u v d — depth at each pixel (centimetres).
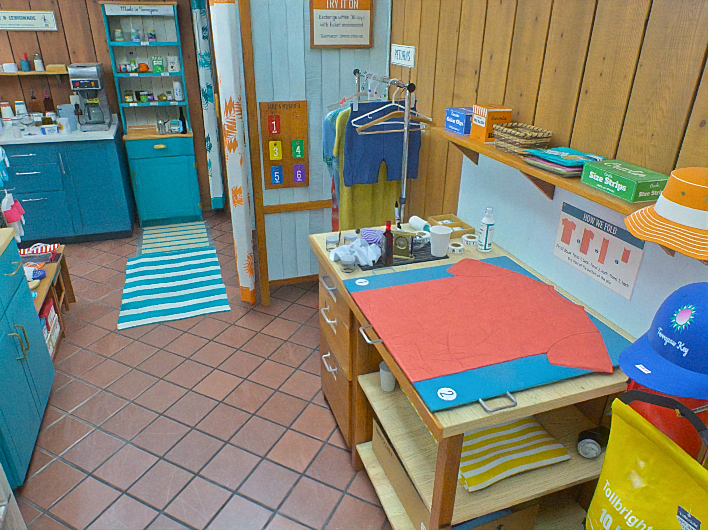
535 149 173.4
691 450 114.4
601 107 157.3
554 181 152.5
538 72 182.0
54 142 391.9
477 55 216.3
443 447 127.5
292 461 222.5
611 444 110.7
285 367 282.6
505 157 174.4
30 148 388.2
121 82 437.5
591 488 184.2
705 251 89.1
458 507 142.7
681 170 96.8
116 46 425.5
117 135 430.5
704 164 128.7
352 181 257.2
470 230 223.5
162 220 472.1
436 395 125.7
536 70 182.9
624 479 104.7
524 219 196.7
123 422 242.7
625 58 146.8
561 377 132.6
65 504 201.5
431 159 268.4
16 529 183.2
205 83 436.0
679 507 94.9
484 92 215.0
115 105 445.9
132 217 458.9
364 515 198.6
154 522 194.8
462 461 153.2
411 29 270.6
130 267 390.6
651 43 138.3
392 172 262.1
